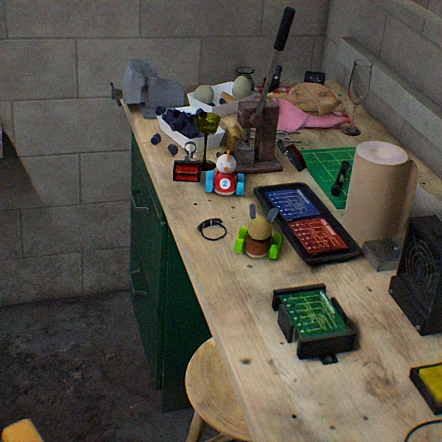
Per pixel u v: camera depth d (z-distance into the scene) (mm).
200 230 1577
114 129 2440
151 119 2054
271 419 1134
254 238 1495
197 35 2374
